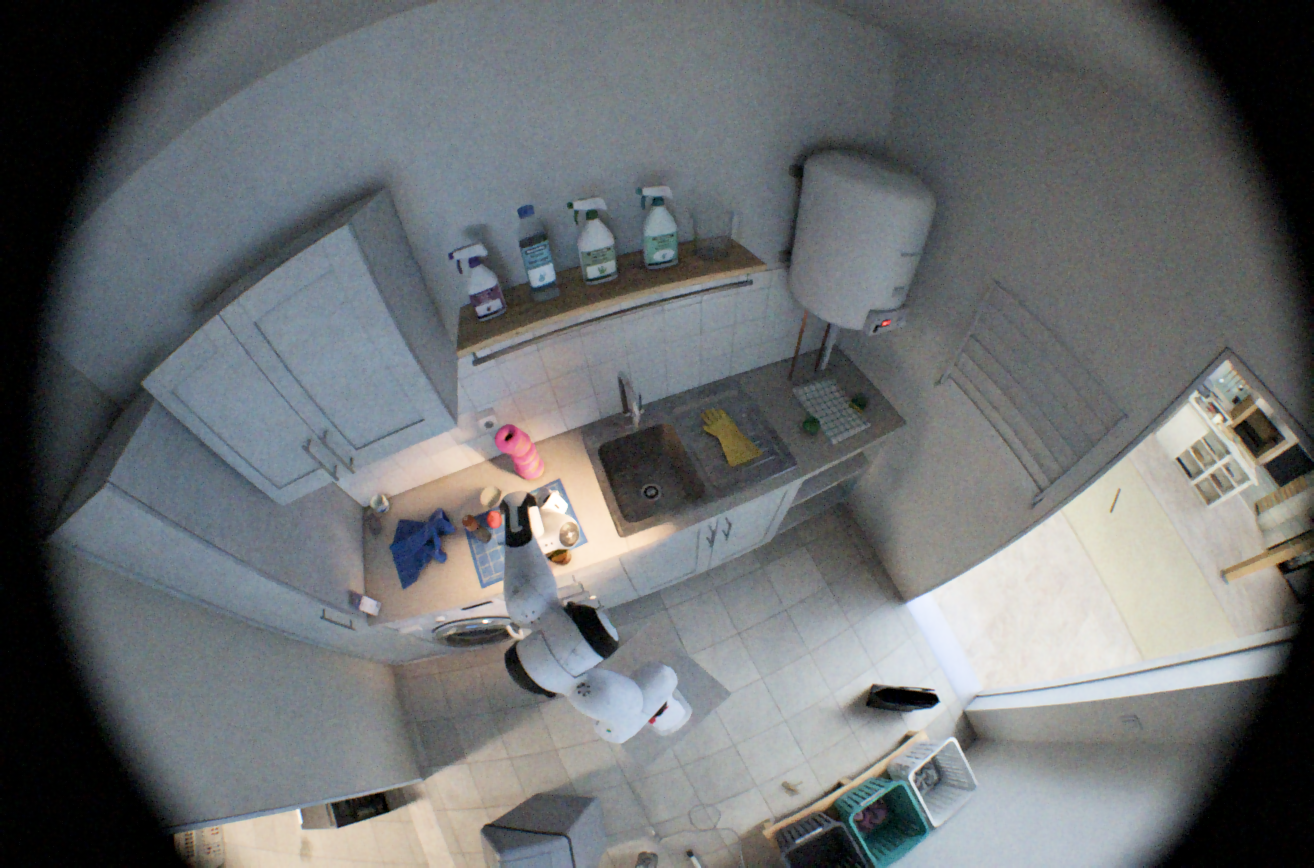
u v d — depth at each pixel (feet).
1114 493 6.724
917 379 4.700
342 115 1.303
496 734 4.739
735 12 1.794
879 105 2.865
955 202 2.916
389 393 2.414
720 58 2.181
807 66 2.371
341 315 1.766
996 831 1.628
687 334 4.786
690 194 3.318
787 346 5.781
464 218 2.580
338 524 3.589
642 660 3.556
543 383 4.411
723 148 2.998
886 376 5.321
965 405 3.927
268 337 1.475
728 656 5.857
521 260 3.168
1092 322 1.897
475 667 5.538
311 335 1.704
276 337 1.520
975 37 1.247
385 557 3.954
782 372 5.821
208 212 1.008
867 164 2.566
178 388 1.086
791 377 5.658
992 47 1.272
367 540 4.078
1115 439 1.897
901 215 2.612
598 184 2.897
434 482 4.707
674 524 4.368
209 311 1.207
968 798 2.554
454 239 2.678
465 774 4.086
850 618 6.097
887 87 2.657
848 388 5.610
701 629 6.190
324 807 2.053
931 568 5.274
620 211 3.204
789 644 5.915
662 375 5.174
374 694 4.204
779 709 5.163
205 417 1.378
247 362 1.435
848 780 3.940
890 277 3.179
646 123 2.564
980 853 1.470
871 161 2.697
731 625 6.214
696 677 3.429
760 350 5.597
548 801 3.703
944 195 3.005
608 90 2.192
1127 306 1.473
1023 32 0.788
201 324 1.053
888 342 5.023
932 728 4.385
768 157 3.210
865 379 5.733
